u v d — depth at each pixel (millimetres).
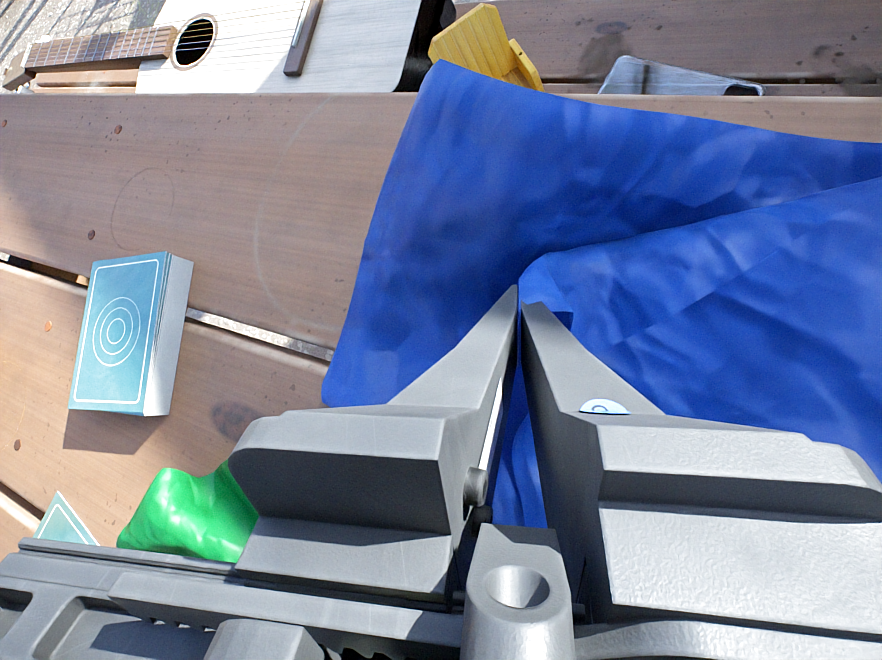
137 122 297
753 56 442
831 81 421
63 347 281
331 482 55
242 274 235
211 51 621
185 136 275
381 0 520
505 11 560
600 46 504
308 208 227
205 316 1258
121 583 55
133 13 1703
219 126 265
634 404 71
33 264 383
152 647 62
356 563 57
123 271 248
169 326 236
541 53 530
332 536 61
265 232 235
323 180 227
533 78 495
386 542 59
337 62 527
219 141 262
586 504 57
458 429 61
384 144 217
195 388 233
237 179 250
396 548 58
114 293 248
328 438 53
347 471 53
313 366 209
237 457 55
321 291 214
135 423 244
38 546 74
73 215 304
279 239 230
